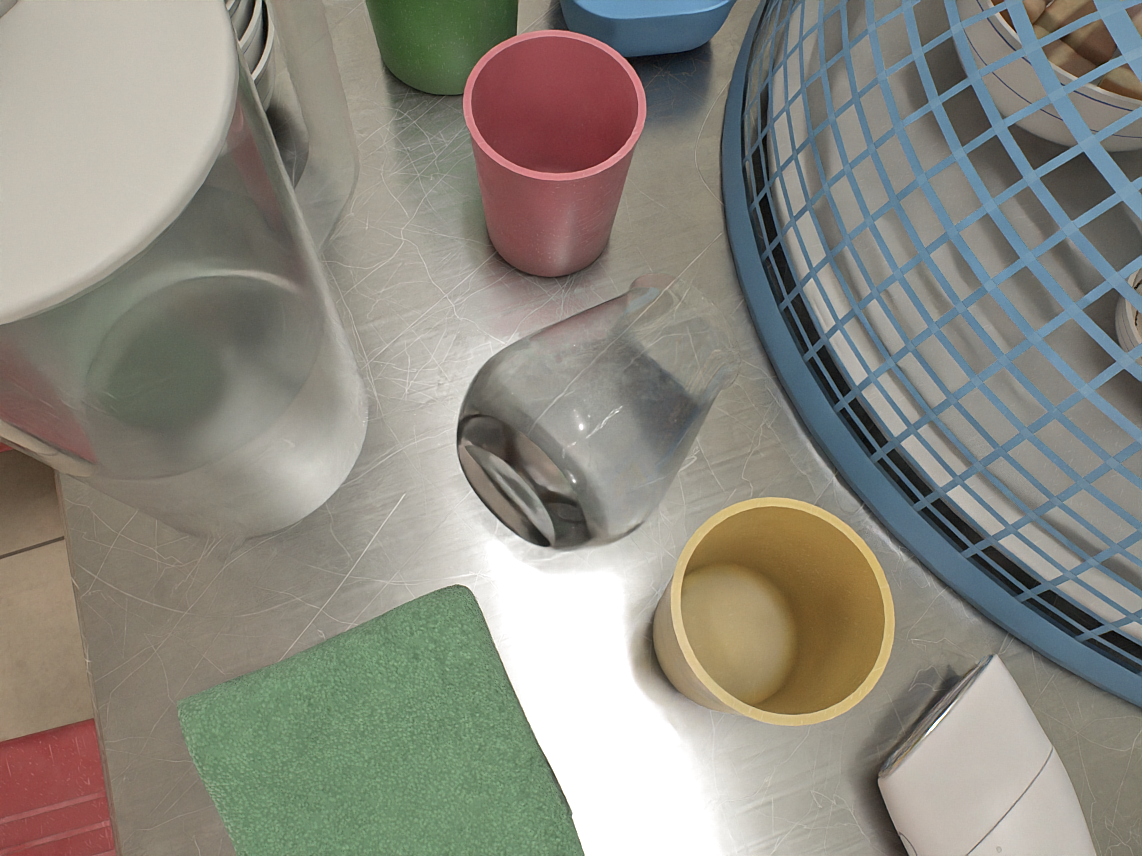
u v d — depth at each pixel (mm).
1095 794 367
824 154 465
